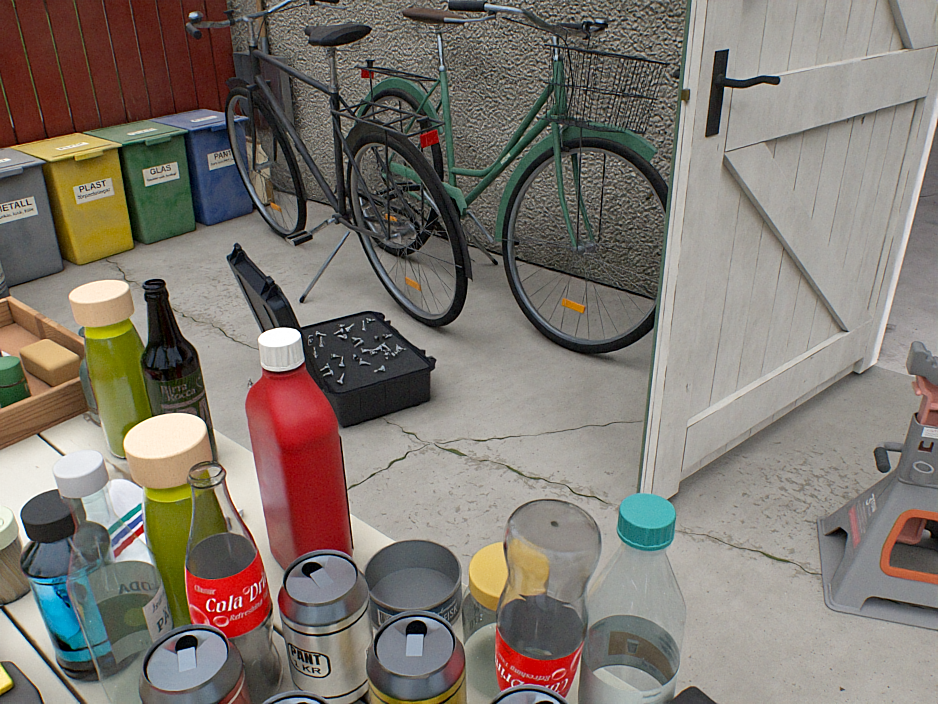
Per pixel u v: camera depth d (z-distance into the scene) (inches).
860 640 61.70
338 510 26.93
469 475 81.41
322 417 25.27
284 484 25.74
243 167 147.71
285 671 25.19
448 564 28.25
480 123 128.68
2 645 26.17
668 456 73.14
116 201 135.72
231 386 98.02
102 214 134.50
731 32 56.58
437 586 28.16
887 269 90.42
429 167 93.74
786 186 69.37
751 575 68.23
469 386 97.15
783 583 67.31
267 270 131.21
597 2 107.36
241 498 32.96
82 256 134.12
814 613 64.28
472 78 126.25
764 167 65.96
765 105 62.64
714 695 57.60
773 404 83.68
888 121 79.41
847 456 83.19
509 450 85.20
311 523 26.41
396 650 20.48
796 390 86.19
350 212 119.95
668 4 101.05
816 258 78.06
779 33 61.98
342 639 22.35
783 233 72.02
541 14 113.88
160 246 142.19
